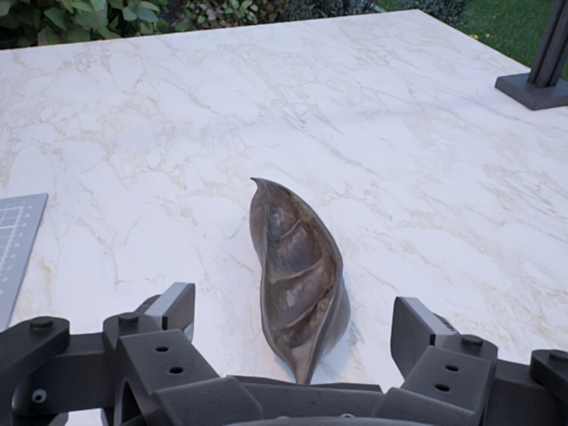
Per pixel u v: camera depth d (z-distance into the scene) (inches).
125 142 14.96
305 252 10.44
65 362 3.86
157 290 9.88
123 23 62.06
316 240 10.51
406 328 5.33
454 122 15.76
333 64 20.18
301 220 10.92
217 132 15.42
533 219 11.60
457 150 14.30
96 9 41.63
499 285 9.87
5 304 9.48
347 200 12.33
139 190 12.82
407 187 12.77
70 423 7.59
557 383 3.65
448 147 14.45
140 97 17.71
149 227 11.55
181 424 2.13
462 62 20.17
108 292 9.85
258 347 8.71
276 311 8.84
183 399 2.36
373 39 22.76
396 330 5.75
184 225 11.59
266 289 8.78
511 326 9.02
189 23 84.47
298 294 9.40
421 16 25.78
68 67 20.30
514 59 100.88
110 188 12.91
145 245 11.02
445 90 17.86
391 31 23.73
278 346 7.81
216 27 83.91
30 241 11.01
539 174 13.19
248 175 13.34
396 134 15.15
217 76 19.26
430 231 11.29
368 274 10.17
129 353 3.08
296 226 10.87
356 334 8.92
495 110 16.44
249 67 20.02
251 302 9.58
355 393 3.20
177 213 11.98
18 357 3.32
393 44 22.14
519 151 14.20
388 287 9.86
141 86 18.54
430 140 14.81
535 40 112.86
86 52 21.80
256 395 3.08
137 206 12.24
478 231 11.27
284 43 22.46
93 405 3.98
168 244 11.04
